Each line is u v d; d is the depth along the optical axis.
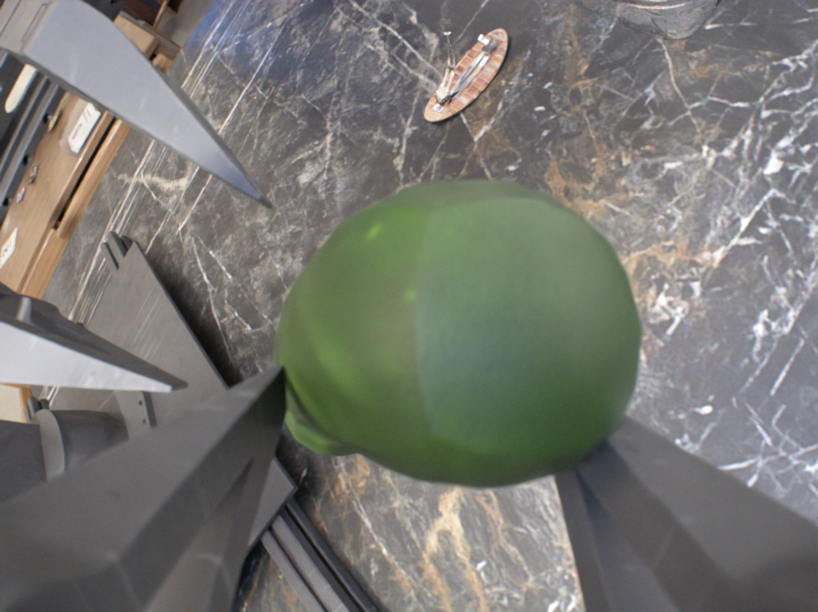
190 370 0.466
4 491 0.380
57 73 0.111
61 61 0.111
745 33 0.308
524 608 0.302
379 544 0.366
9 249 0.984
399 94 0.461
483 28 0.429
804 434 0.245
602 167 0.345
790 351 0.259
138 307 0.541
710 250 0.296
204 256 0.556
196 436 0.070
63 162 0.911
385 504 0.371
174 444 0.067
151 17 2.837
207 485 0.066
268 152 0.540
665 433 0.287
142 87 0.117
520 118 0.388
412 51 0.466
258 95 0.579
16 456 0.411
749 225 0.286
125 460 0.062
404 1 0.491
